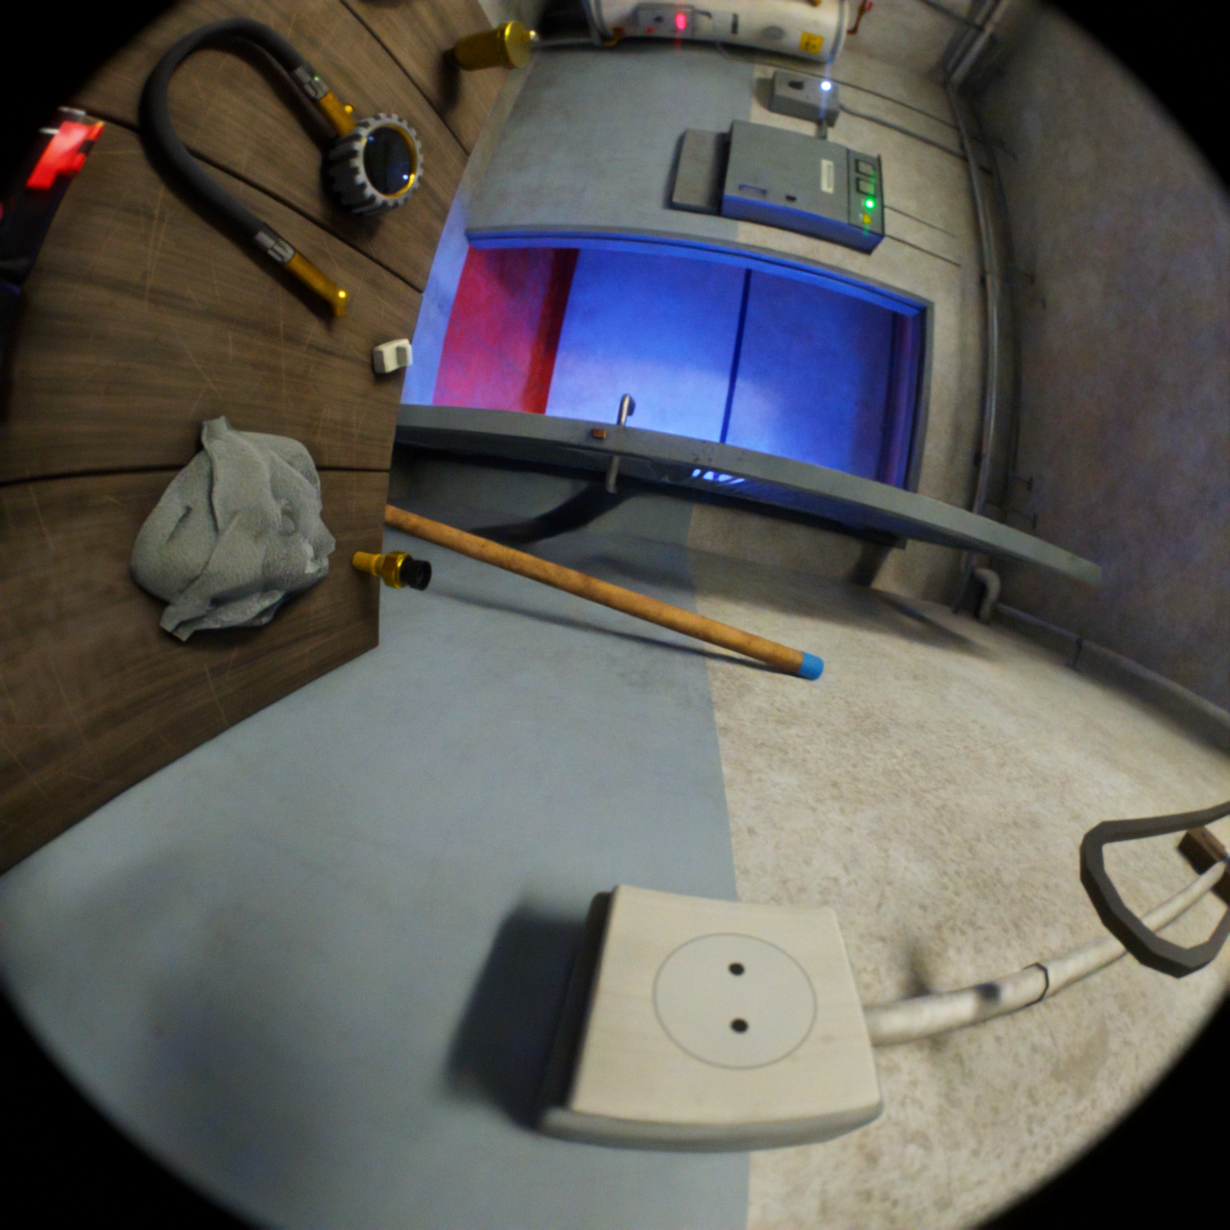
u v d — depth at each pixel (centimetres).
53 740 7.5
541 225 149.3
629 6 78.3
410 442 139.5
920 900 16.5
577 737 30.1
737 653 54.3
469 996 10.8
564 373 299.5
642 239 149.0
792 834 22.4
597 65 121.7
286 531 18.8
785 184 118.2
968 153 97.6
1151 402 57.9
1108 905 6.3
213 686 18.5
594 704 35.4
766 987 9.3
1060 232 76.8
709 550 168.9
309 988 8.7
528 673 38.7
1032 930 12.1
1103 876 7.8
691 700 39.1
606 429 65.1
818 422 282.1
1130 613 72.3
